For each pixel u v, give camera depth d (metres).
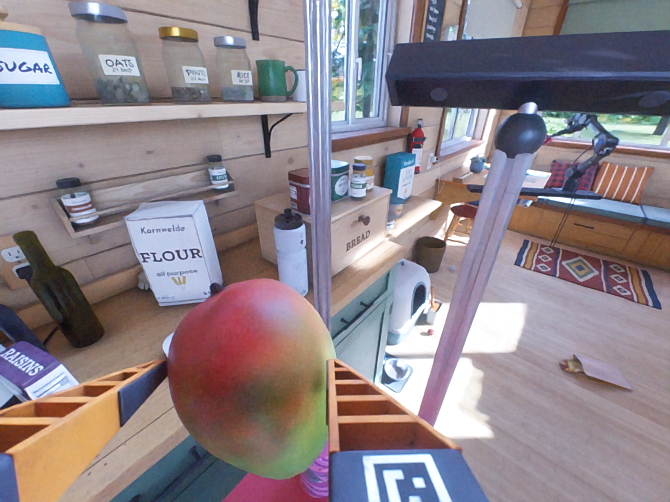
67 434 0.085
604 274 2.391
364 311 0.820
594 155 1.668
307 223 0.662
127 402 0.110
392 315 1.574
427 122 1.815
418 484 0.063
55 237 0.589
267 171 0.963
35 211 0.552
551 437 1.236
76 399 0.098
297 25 0.864
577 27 2.577
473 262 0.209
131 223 0.558
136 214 0.557
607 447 1.199
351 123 1.373
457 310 0.231
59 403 0.096
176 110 0.512
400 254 0.914
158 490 0.466
